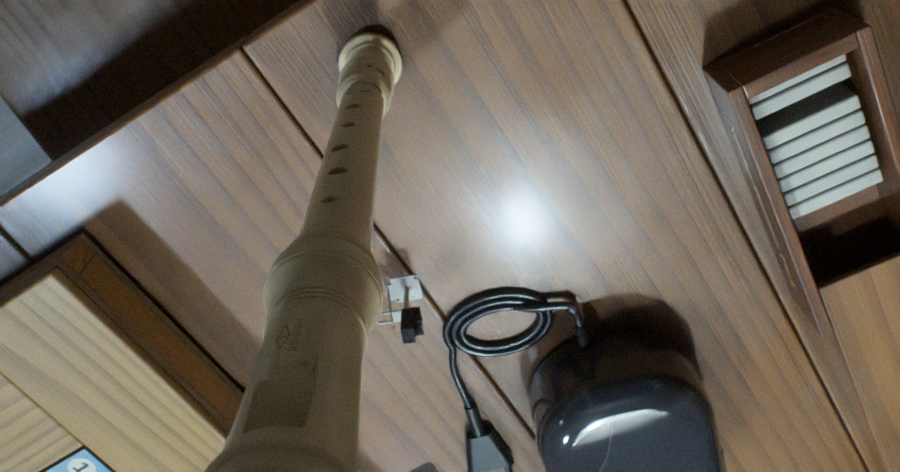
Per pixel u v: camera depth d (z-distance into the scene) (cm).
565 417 44.7
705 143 43.5
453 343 48.6
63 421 44.8
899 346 45.2
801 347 49.9
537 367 50.0
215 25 69.0
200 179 43.6
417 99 41.9
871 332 44.7
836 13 39.3
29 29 68.7
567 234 45.8
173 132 42.4
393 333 48.5
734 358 50.1
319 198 24.4
